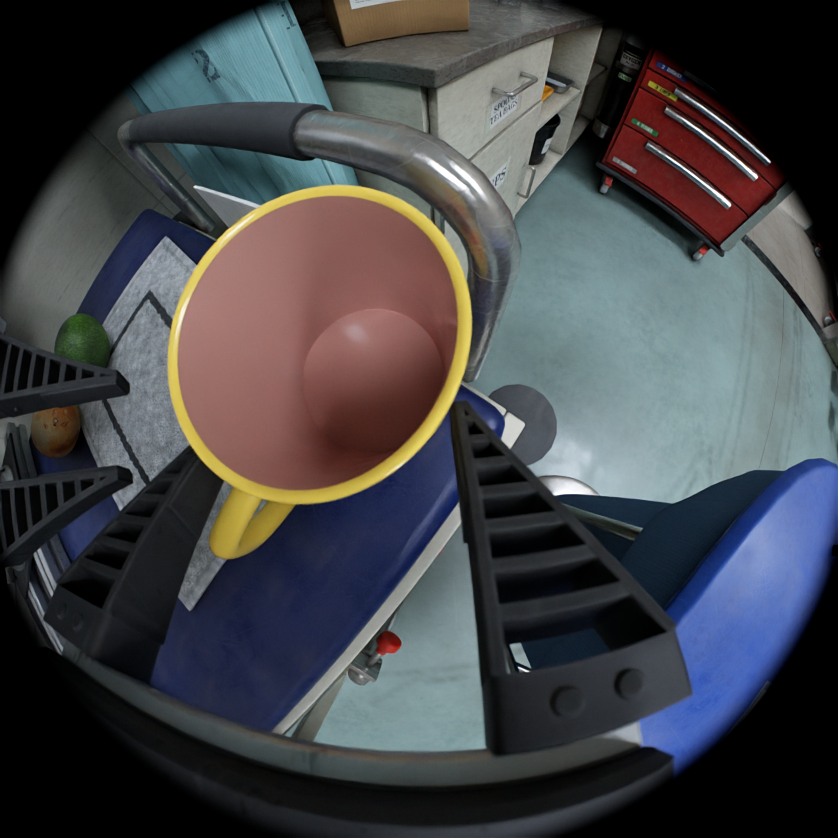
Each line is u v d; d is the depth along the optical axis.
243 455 0.086
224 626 0.206
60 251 0.281
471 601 0.932
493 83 0.321
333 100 0.328
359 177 0.506
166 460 0.225
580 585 0.053
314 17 0.297
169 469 0.079
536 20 0.251
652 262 1.039
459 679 0.890
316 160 0.297
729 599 0.110
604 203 1.093
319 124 0.094
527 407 0.300
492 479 0.072
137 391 0.238
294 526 0.214
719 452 0.914
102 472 0.071
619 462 0.953
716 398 0.943
